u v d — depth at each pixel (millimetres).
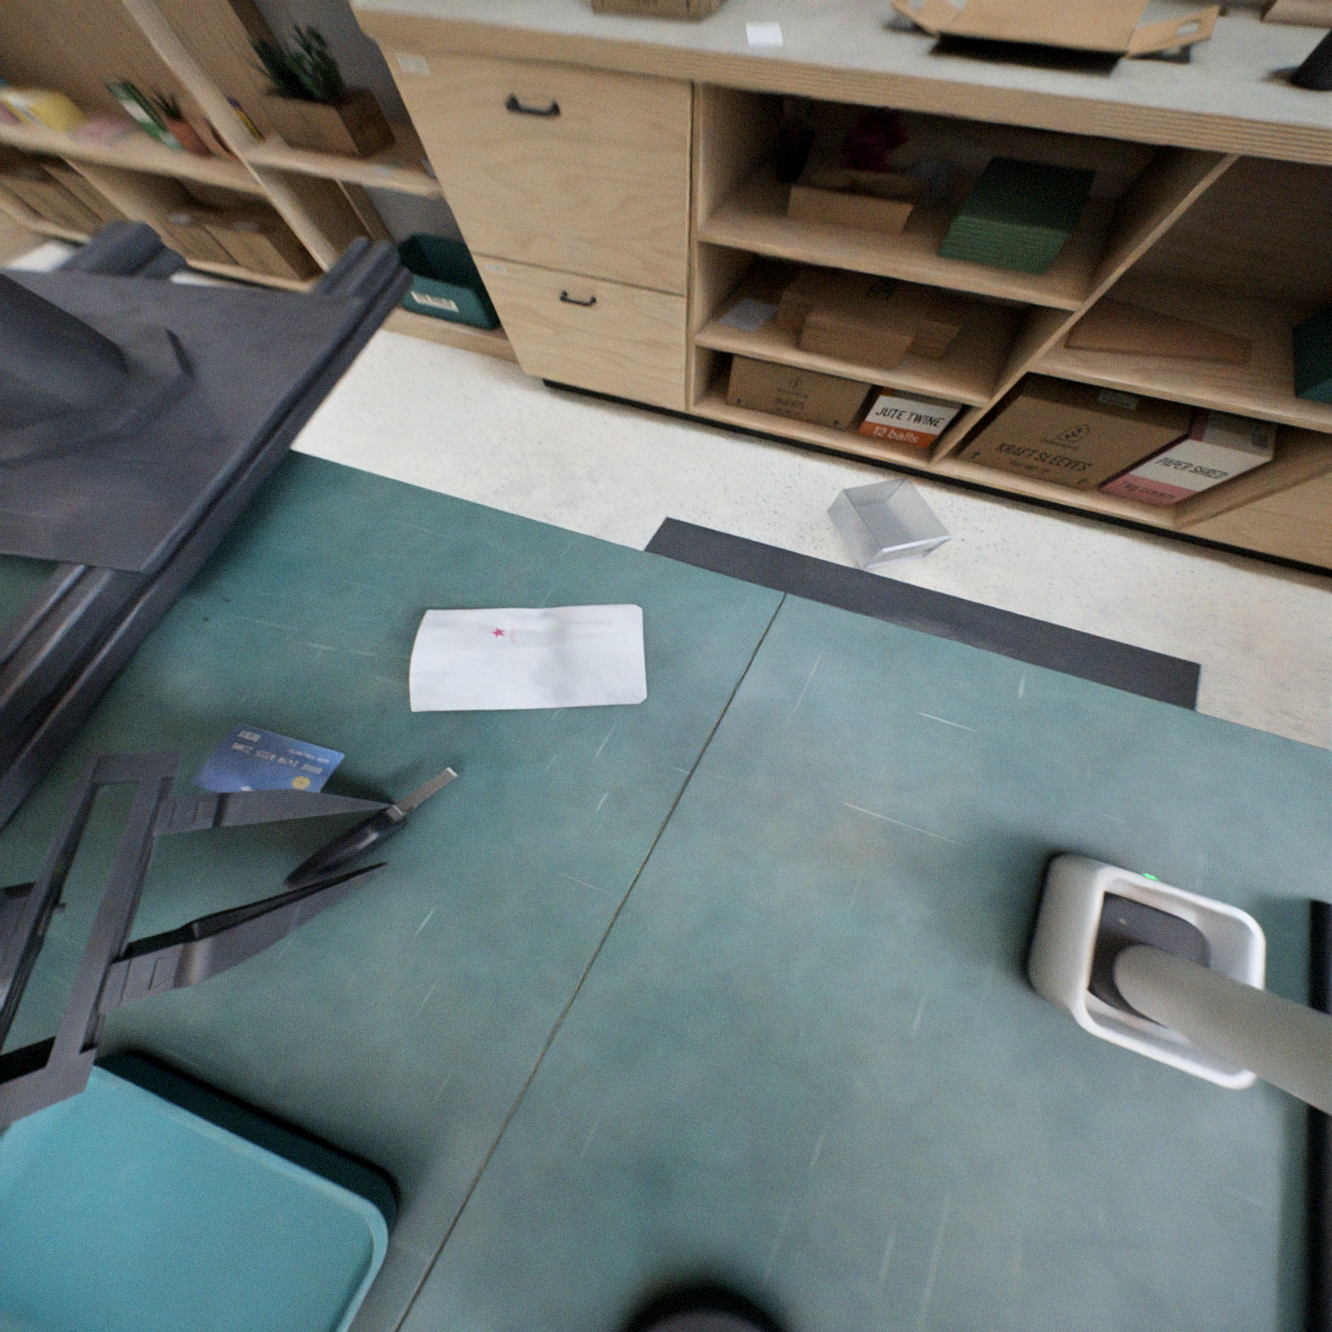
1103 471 1200
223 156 1387
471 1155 193
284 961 221
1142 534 1342
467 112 829
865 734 262
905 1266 179
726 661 280
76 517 273
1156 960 191
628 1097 200
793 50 641
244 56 1220
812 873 234
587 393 1578
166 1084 196
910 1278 178
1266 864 233
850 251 877
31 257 1966
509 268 1124
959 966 218
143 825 163
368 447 1510
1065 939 205
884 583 1281
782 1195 187
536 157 863
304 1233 181
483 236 1062
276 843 242
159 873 237
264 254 1650
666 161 800
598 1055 206
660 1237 183
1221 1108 197
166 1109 187
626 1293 177
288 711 271
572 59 706
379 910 229
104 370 299
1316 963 215
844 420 1341
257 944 169
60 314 287
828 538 1348
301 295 357
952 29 658
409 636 289
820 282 1106
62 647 252
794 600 296
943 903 228
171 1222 183
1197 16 621
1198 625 1225
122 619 278
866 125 879
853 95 644
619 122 769
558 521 1383
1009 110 610
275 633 291
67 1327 172
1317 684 1157
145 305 354
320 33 1126
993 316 1182
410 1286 178
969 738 260
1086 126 601
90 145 1436
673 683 275
